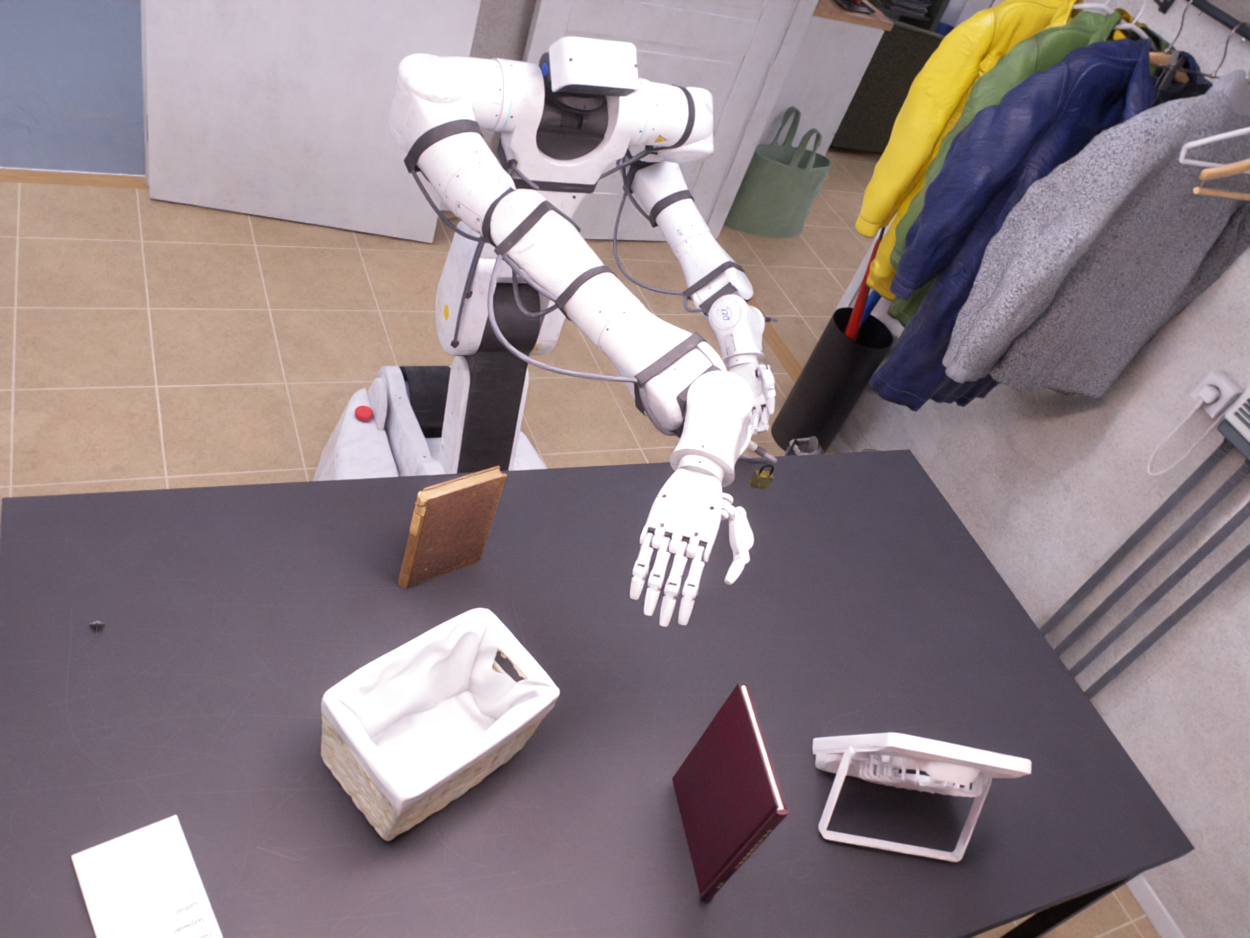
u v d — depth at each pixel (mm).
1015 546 2660
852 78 4034
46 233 2869
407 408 2144
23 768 1051
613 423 3047
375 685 1117
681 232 1826
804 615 1571
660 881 1185
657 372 1165
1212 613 2178
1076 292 1956
